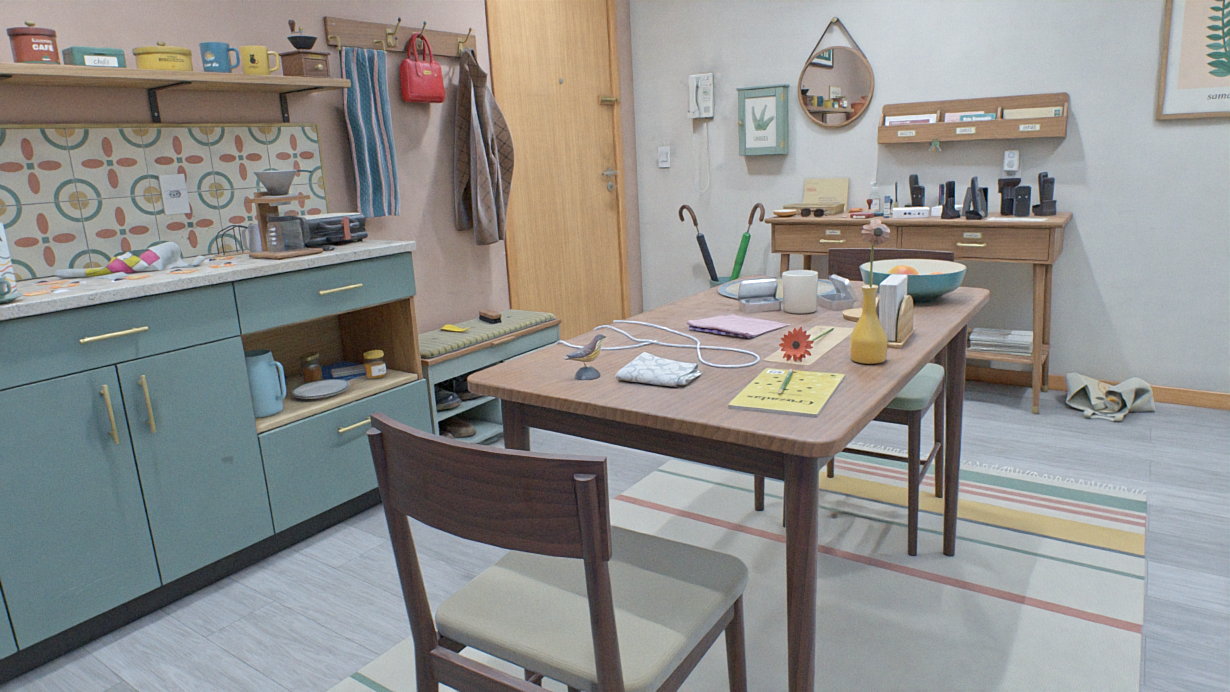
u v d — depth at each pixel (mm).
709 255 4098
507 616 1137
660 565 1258
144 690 1703
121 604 1943
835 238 3445
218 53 2215
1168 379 3170
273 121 2586
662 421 1142
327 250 2360
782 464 1111
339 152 2808
